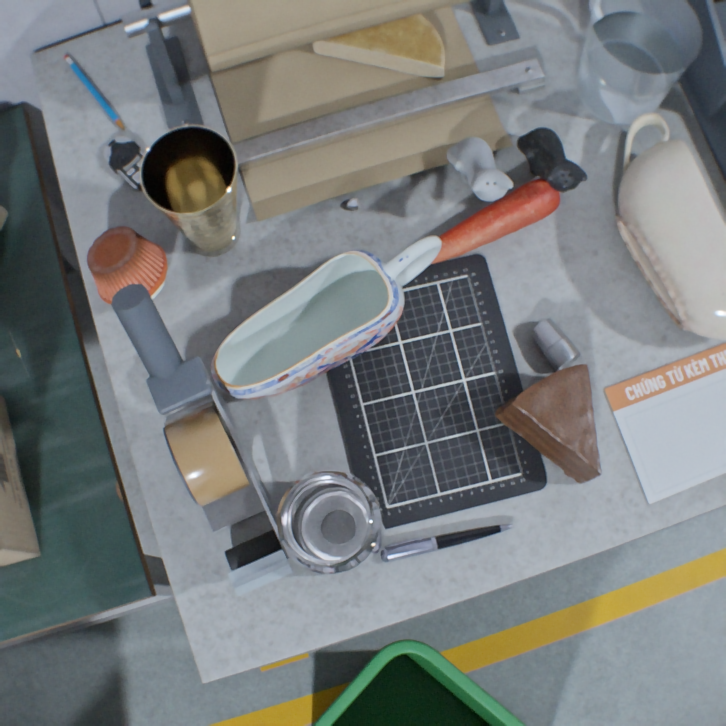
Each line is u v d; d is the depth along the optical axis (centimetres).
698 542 177.7
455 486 99.0
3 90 113.6
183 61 105.9
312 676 174.9
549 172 93.4
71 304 114.2
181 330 101.8
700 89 103.1
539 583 177.0
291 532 88.3
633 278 102.3
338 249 103.0
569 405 93.3
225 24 87.3
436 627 176.0
